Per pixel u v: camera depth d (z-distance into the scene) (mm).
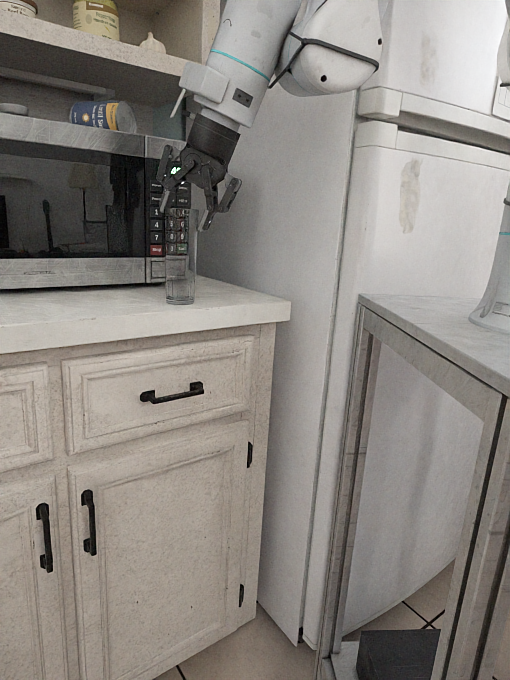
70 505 735
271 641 1158
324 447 952
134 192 840
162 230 891
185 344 785
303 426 996
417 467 1085
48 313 657
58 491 728
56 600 752
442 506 1218
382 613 1171
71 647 816
